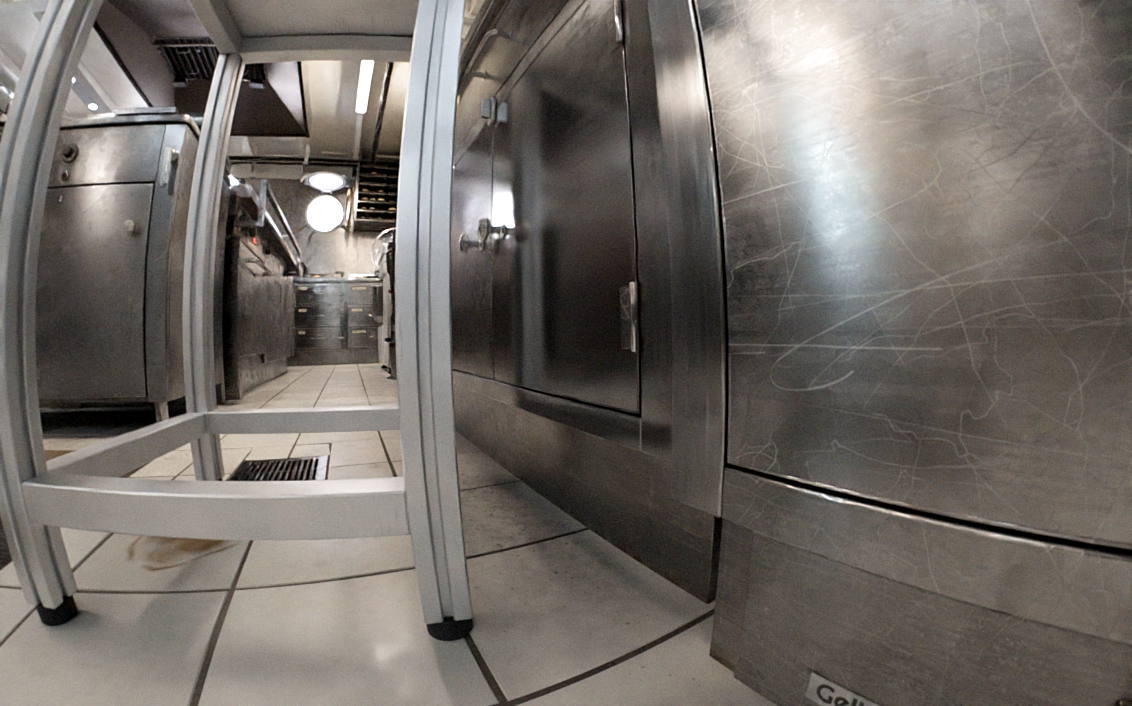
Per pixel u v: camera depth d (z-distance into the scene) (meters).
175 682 0.169
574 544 0.469
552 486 0.596
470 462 0.807
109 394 0.714
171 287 0.837
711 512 0.208
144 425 0.905
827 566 0.174
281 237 2.188
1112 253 0.062
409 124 0.280
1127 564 0.051
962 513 0.103
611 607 0.340
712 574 0.333
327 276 4.021
